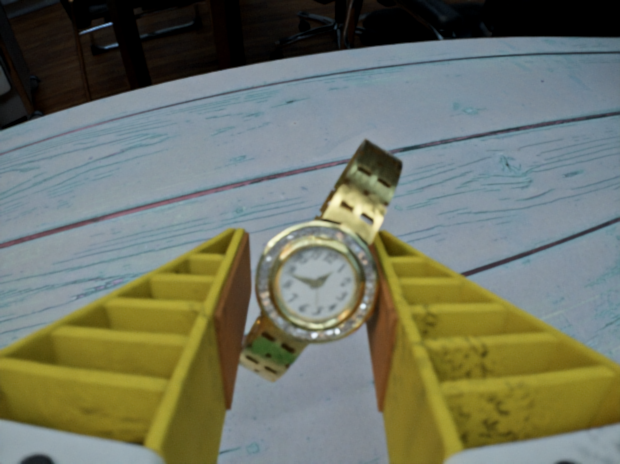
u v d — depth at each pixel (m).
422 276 0.089
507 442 0.055
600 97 0.362
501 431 0.054
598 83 0.379
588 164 0.299
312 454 0.184
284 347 0.088
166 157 0.305
